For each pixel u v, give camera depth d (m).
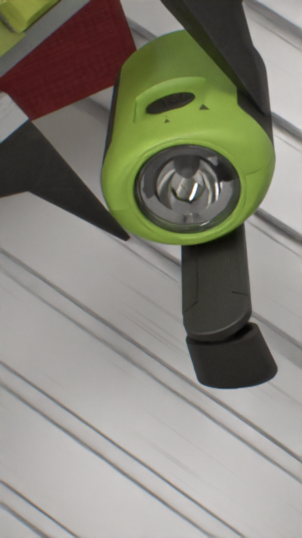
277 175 0.806
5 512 0.767
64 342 0.789
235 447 0.769
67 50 0.721
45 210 0.809
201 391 0.783
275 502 0.760
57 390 0.782
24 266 0.802
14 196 0.812
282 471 0.764
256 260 0.794
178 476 0.767
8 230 0.807
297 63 0.823
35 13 0.496
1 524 0.766
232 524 0.759
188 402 0.777
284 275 0.791
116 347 0.799
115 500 0.765
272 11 0.832
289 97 0.818
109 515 0.764
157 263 0.810
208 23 0.533
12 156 0.516
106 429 0.775
